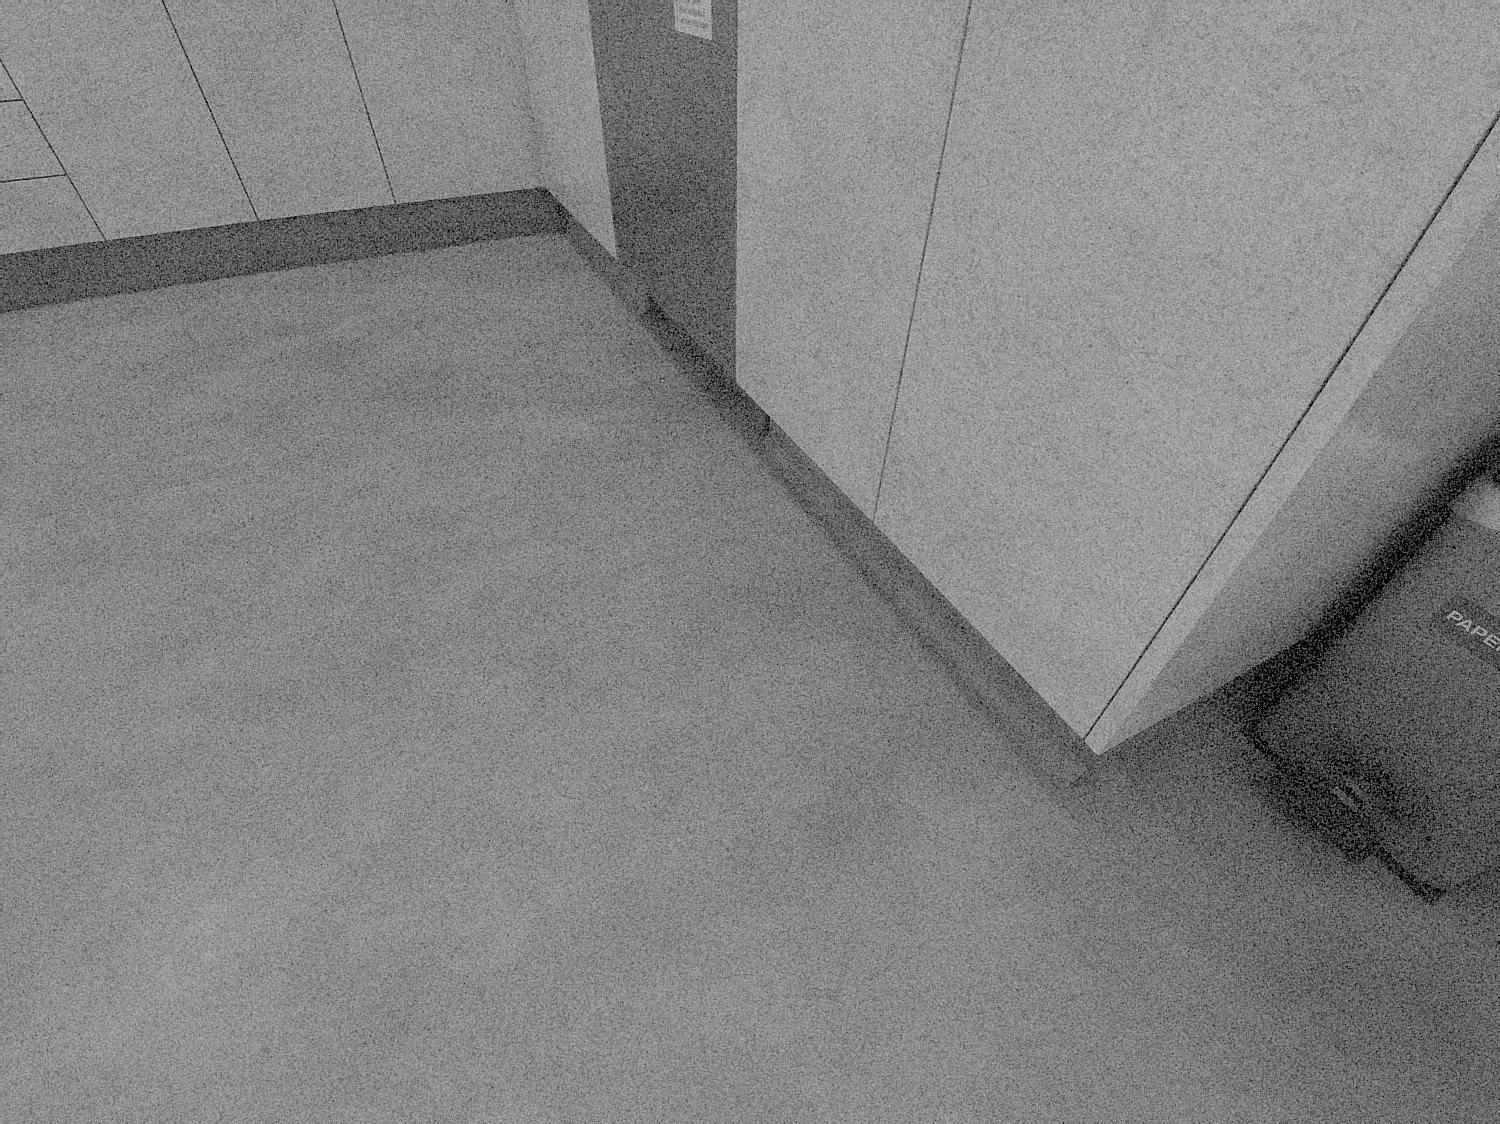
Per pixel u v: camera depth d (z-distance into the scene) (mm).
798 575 886
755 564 901
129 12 1301
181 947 543
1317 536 434
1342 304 309
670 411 1196
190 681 744
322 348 1372
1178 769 679
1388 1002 522
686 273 1072
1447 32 250
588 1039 503
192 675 750
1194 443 396
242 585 858
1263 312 341
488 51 1605
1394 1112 470
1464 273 282
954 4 455
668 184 1030
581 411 1192
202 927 555
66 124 1358
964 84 469
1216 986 532
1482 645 493
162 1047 491
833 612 837
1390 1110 471
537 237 1918
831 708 731
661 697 738
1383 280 292
